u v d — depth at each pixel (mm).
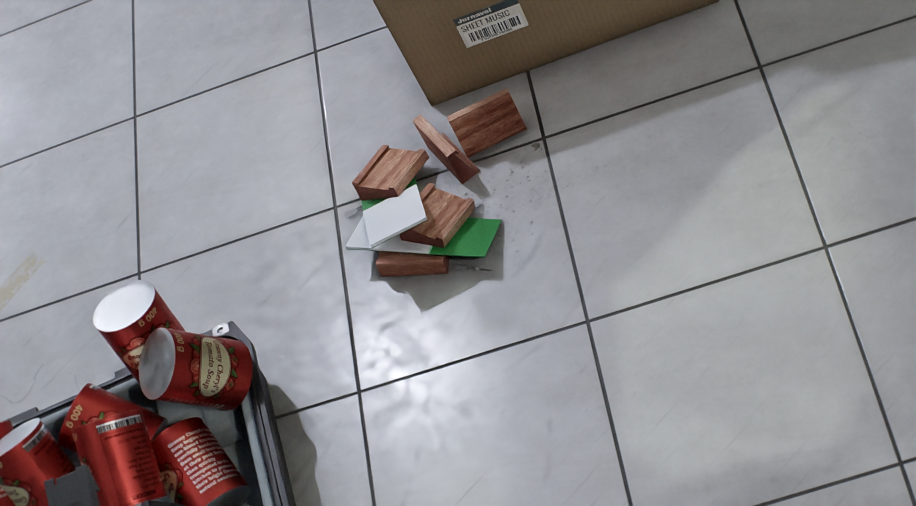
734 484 1746
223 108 2339
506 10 2074
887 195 1882
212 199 2245
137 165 2335
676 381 1841
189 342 1863
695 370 1841
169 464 1871
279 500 1819
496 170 2102
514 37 2120
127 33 2508
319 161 2216
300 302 2090
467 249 2008
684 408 1819
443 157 2090
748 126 2005
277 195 2208
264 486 1834
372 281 2069
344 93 2272
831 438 1737
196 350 1862
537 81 2164
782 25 2077
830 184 1917
